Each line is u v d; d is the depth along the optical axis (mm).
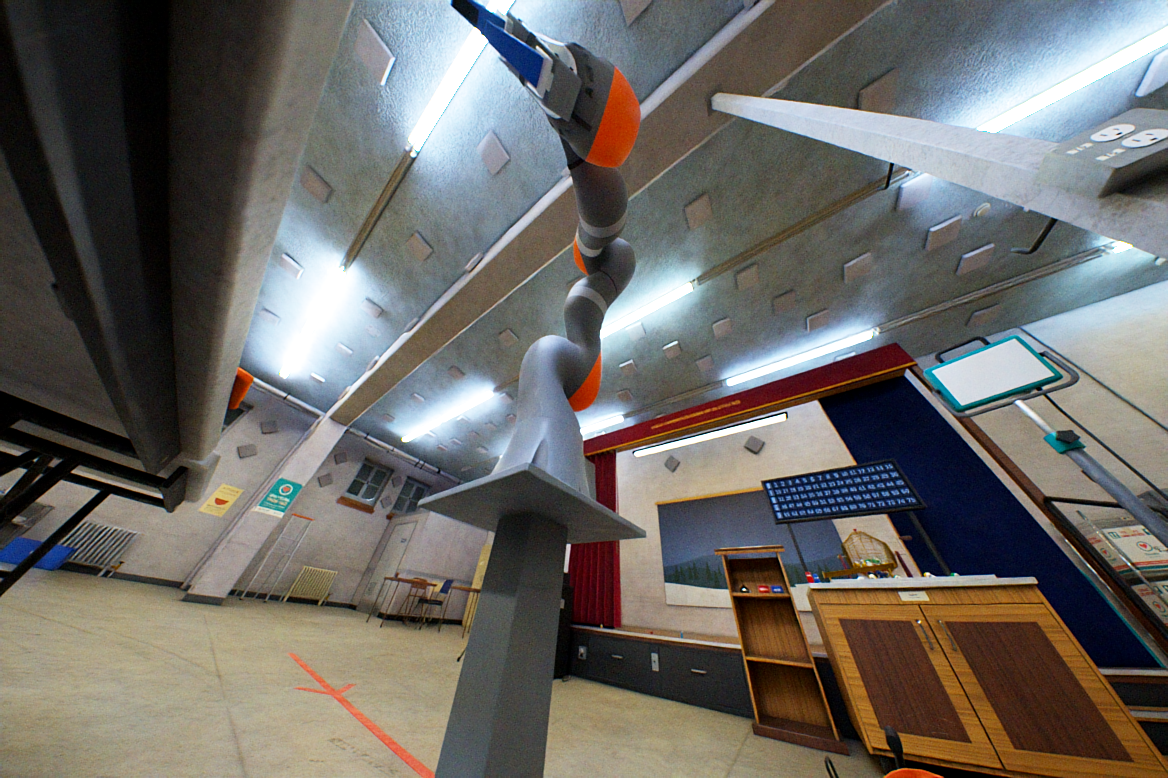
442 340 3878
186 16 98
